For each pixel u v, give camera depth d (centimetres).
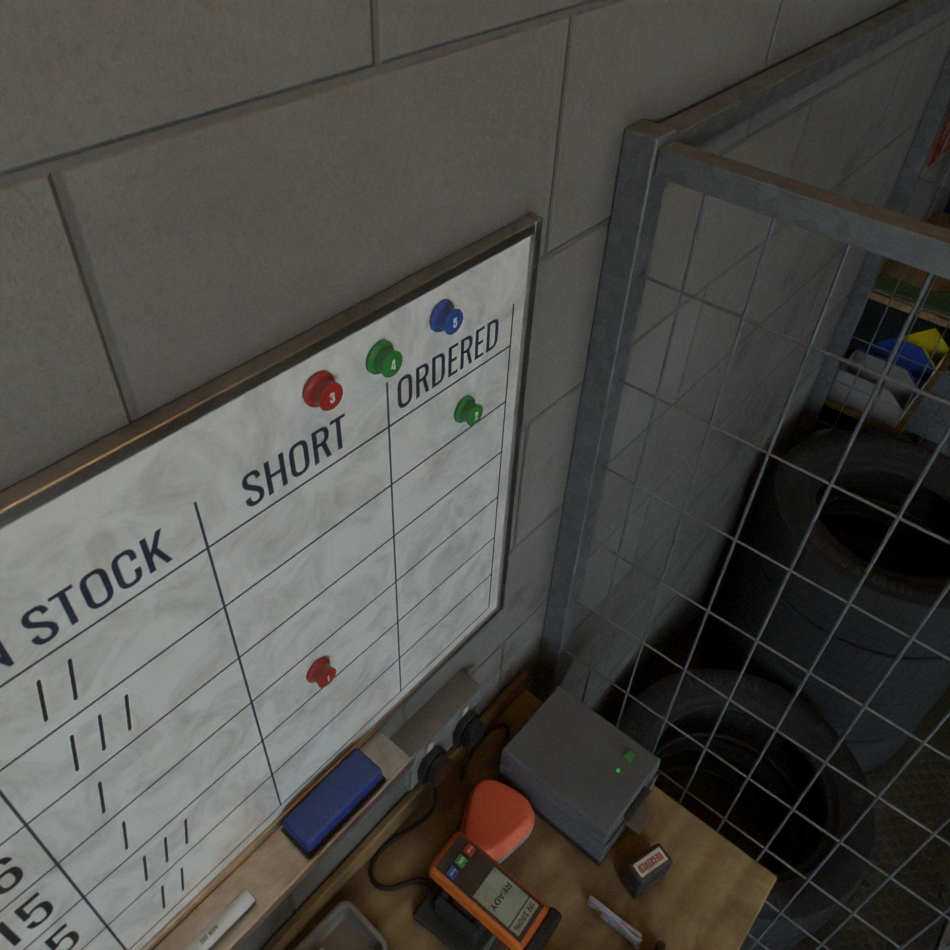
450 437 81.0
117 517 52.2
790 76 100.5
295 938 112.6
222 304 52.3
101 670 57.6
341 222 57.1
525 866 121.8
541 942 100.2
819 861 175.9
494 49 61.1
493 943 112.7
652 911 118.0
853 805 184.6
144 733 64.9
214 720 71.8
